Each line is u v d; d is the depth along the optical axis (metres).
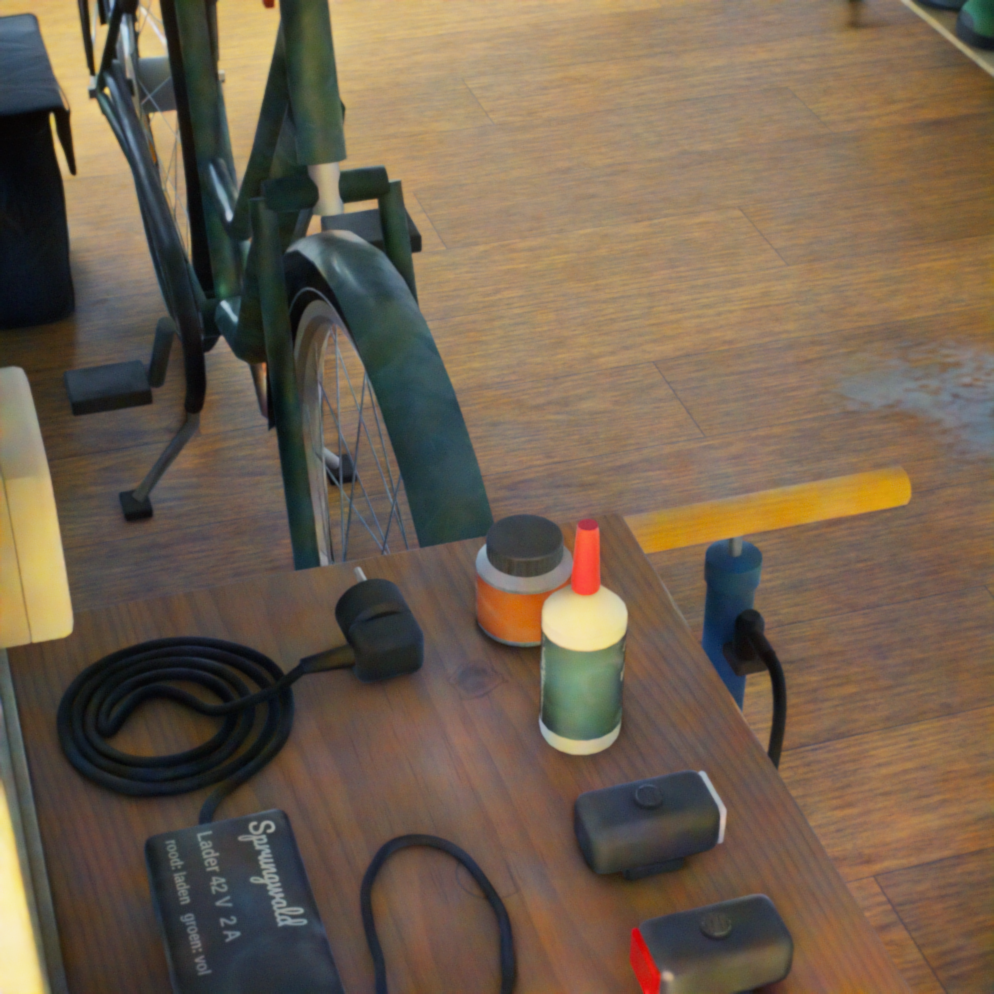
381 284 1.501
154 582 2.361
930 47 3.619
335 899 0.902
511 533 1.032
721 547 1.479
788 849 0.929
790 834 0.937
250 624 1.056
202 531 2.442
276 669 1.019
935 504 2.499
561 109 3.399
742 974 0.839
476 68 3.530
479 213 3.100
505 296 2.899
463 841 0.932
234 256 2.251
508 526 1.037
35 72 2.699
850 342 2.805
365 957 0.875
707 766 0.973
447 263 2.974
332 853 0.925
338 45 3.604
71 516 2.464
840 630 2.301
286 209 1.606
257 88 3.456
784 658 2.261
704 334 2.819
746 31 3.670
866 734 2.162
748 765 0.974
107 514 2.468
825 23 3.702
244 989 0.812
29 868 1.899
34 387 2.695
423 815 0.945
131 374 2.412
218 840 0.879
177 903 0.849
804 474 2.549
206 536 2.434
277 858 0.870
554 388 2.704
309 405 1.881
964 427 2.637
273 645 1.043
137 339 2.795
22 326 2.808
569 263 2.977
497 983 0.864
